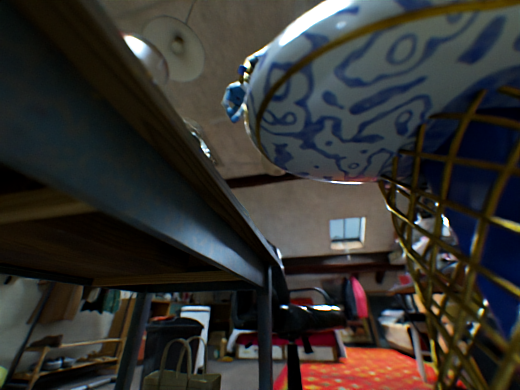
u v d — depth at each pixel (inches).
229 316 195.38
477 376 8.98
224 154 117.48
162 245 24.27
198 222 16.60
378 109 11.56
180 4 61.14
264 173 133.24
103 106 9.53
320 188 136.02
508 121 9.29
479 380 8.84
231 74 78.84
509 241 10.47
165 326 64.42
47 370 65.70
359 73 10.03
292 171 17.10
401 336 120.46
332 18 9.64
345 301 168.52
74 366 72.46
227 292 207.03
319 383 70.88
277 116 12.43
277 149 14.72
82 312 91.02
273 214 152.61
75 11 6.95
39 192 9.93
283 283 63.44
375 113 11.79
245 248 27.89
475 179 12.09
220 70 77.54
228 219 21.76
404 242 15.09
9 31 6.58
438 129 12.65
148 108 10.18
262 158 94.85
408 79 10.16
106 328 100.36
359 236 167.11
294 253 175.20
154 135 11.69
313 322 40.13
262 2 60.87
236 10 62.41
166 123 10.97
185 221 14.83
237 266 24.02
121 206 9.79
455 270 15.15
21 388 57.66
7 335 68.37
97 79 8.93
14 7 6.78
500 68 9.61
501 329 11.17
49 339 67.86
